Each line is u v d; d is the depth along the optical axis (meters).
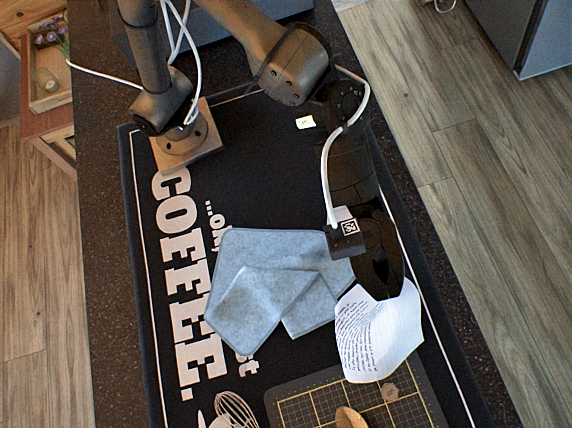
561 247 1.633
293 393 0.718
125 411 0.758
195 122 0.926
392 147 0.873
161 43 0.685
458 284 0.750
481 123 1.890
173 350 0.782
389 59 2.105
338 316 0.738
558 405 1.437
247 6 0.495
